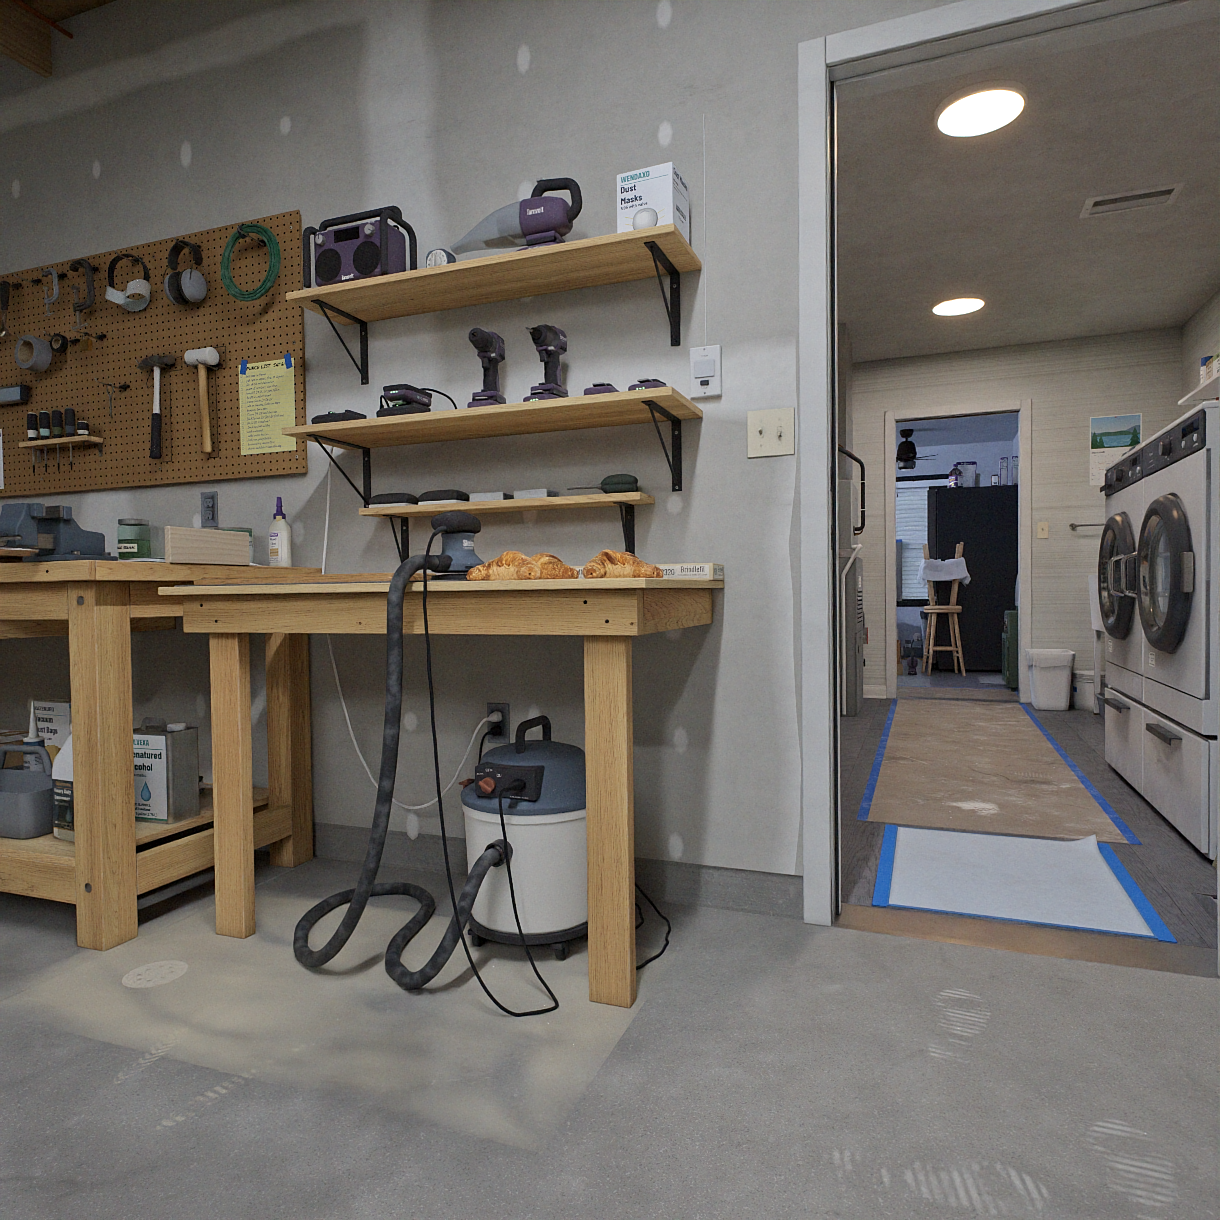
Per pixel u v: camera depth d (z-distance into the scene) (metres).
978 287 4.589
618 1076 1.378
